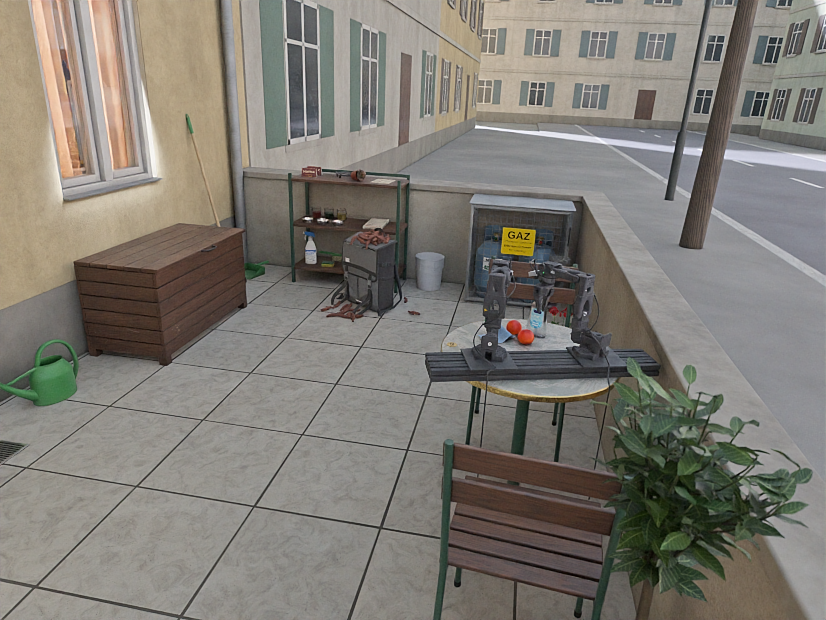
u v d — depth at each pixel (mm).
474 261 4797
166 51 3812
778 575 943
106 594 1805
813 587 903
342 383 3156
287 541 2046
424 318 4113
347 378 3213
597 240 3529
